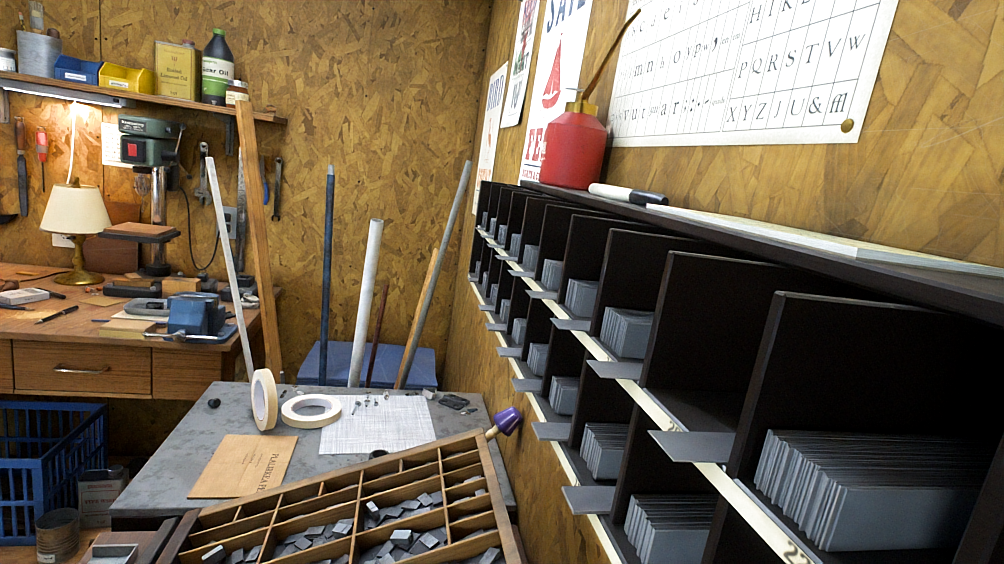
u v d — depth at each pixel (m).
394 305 2.003
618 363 0.246
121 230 1.508
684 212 0.313
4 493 1.578
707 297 0.219
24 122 1.609
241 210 1.790
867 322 0.158
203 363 1.353
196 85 1.614
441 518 0.614
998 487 0.094
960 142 0.242
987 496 0.095
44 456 1.419
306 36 1.715
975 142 0.235
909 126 0.267
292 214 1.842
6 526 1.480
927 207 0.253
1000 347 0.173
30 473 1.712
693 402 0.216
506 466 0.989
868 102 0.291
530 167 1.035
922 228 0.255
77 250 1.598
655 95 0.543
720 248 0.288
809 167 0.329
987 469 0.153
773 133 0.363
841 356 0.159
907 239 0.262
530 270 0.441
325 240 1.565
